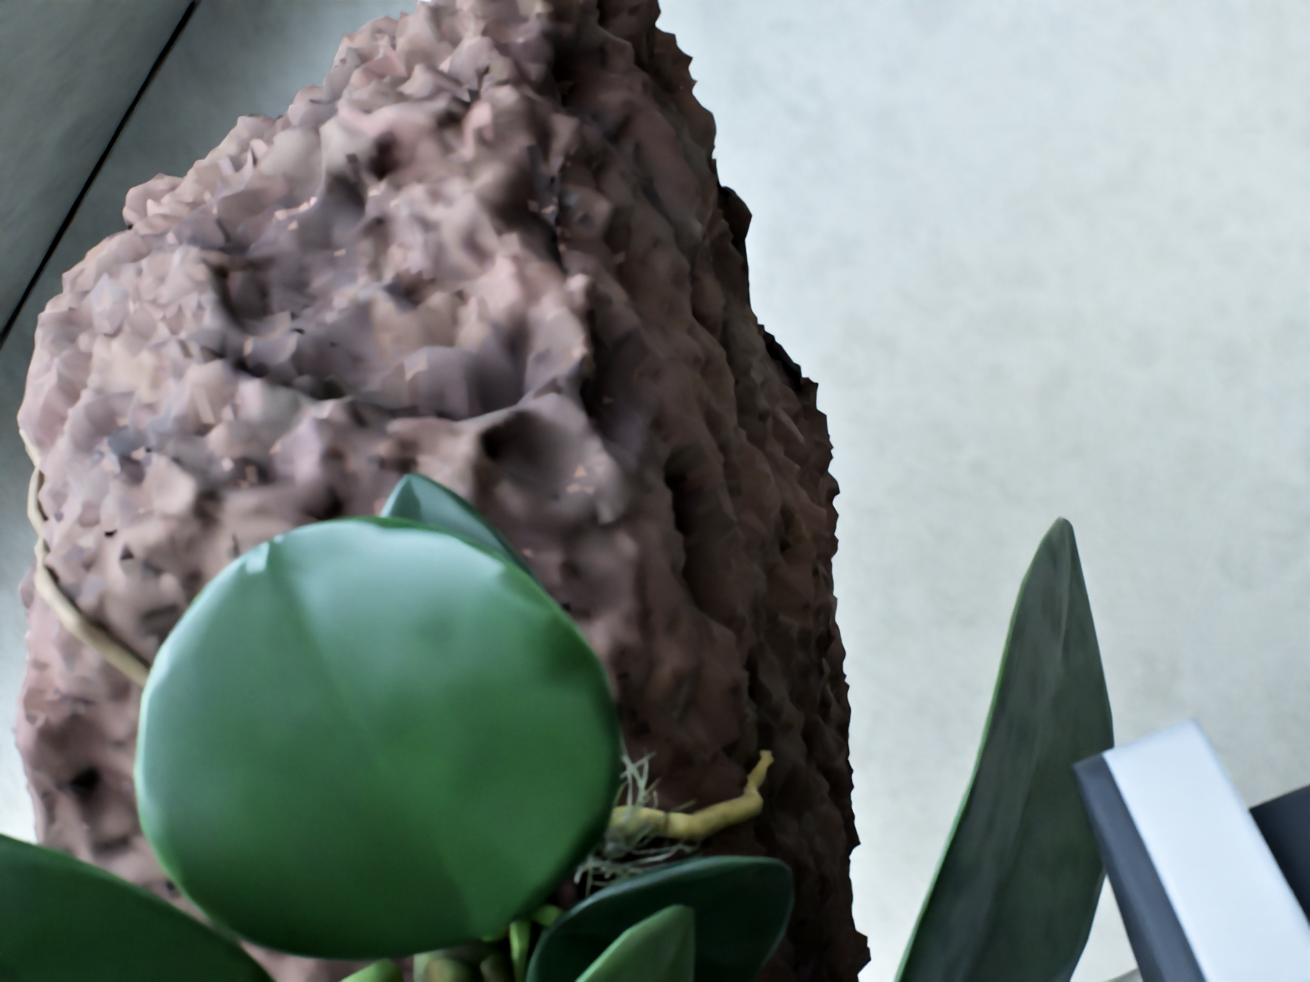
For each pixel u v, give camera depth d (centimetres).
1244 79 15.3
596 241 10.5
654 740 9.6
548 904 9.2
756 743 11.0
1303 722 18.1
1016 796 11.0
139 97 21.7
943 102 16.7
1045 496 18.3
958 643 19.7
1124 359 17.2
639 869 9.0
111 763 9.6
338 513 9.1
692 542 10.8
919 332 18.1
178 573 9.1
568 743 8.1
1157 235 16.4
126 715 9.4
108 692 9.3
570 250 10.4
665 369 10.6
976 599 19.3
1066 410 17.7
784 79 17.4
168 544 9.0
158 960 7.6
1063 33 15.9
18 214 21.3
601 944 9.3
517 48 10.8
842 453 19.2
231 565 8.1
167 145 21.5
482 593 7.9
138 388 9.9
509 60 10.5
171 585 9.1
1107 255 16.7
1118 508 18.0
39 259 23.3
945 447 18.6
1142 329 16.9
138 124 21.5
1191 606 18.1
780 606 12.0
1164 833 8.2
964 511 18.8
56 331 10.8
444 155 10.2
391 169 10.4
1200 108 15.6
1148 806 8.4
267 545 8.1
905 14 16.5
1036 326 17.4
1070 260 16.9
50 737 9.5
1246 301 16.3
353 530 8.0
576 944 9.2
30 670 9.5
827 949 11.8
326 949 8.3
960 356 18.0
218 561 9.0
